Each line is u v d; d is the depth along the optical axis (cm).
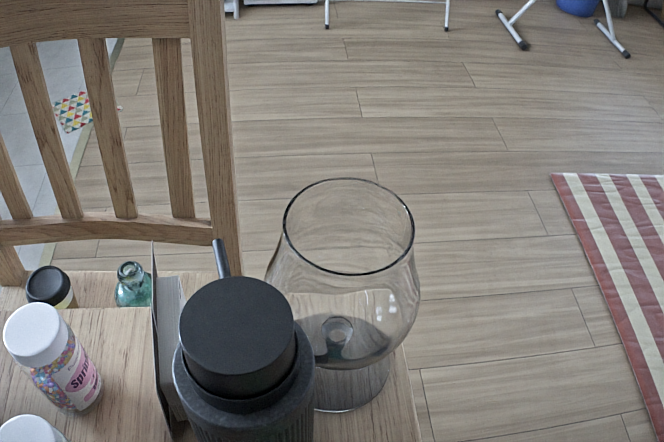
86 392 35.9
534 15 255.1
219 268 26.1
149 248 143.5
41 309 32.5
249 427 24.3
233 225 72.9
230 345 23.0
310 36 223.1
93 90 60.6
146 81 196.5
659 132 195.0
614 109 202.6
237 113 184.6
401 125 184.5
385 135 180.3
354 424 38.5
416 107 192.2
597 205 162.8
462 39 229.9
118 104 185.9
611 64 228.4
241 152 171.0
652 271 145.9
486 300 137.8
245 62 207.1
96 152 168.6
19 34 54.5
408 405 39.7
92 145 170.8
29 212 72.3
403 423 38.7
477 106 195.3
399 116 187.9
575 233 155.2
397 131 182.1
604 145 185.6
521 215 158.9
